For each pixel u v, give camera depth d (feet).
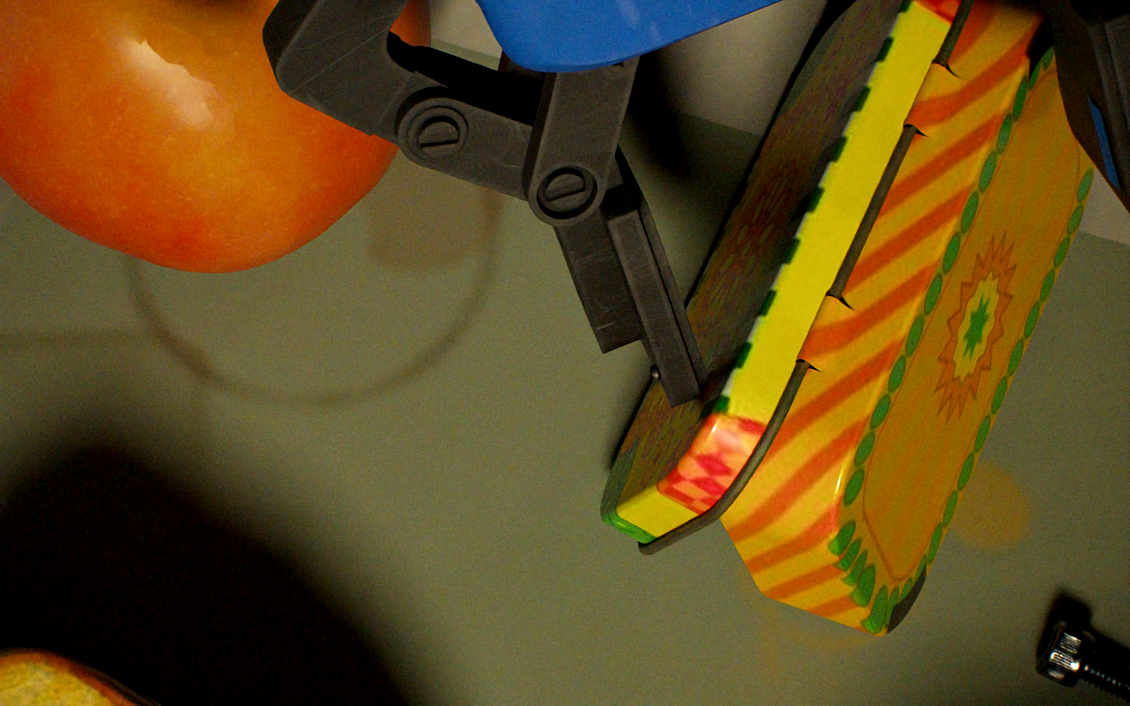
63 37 1.733
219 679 1.870
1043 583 1.885
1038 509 1.899
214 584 1.888
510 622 1.880
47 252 1.953
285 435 1.916
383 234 1.955
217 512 1.902
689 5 1.589
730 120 1.978
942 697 1.864
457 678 1.869
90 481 1.908
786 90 1.984
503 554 1.892
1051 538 1.893
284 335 1.936
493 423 1.918
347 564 1.891
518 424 1.917
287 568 1.891
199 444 1.915
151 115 1.743
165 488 1.906
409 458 1.911
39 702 1.666
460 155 1.655
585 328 1.936
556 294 1.943
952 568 1.888
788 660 1.871
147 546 1.895
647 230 1.679
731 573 1.888
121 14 1.725
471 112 1.643
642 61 1.990
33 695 1.667
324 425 1.918
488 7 1.578
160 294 1.944
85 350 1.934
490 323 1.937
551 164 1.649
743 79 1.986
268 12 1.754
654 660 1.872
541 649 1.874
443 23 1.999
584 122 1.640
